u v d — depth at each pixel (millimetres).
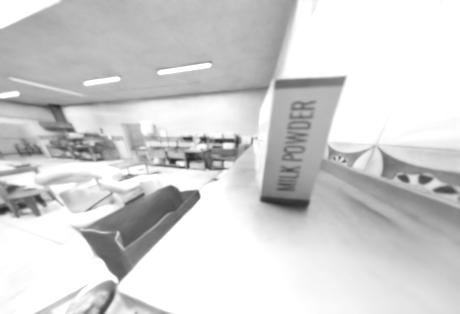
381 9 206
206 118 3638
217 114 3514
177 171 3571
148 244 250
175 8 953
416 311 56
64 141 5152
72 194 516
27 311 372
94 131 4898
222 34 1453
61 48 1714
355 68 253
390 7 191
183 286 65
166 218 297
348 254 83
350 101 259
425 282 68
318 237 97
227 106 3368
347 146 255
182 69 2133
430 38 141
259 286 65
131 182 483
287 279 68
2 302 751
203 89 3162
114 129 4717
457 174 113
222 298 60
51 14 1010
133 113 4234
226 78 2552
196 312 55
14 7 1023
